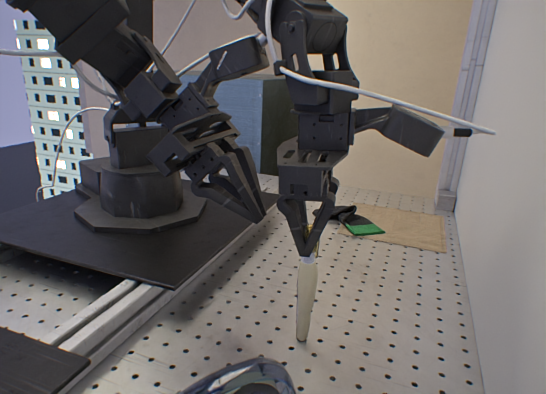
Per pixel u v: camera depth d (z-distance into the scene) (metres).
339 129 0.348
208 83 0.374
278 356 0.422
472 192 0.665
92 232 0.588
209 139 0.386
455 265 0.633
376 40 1.173
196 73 1.732
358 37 1.187
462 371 0.411
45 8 0.325
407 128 0.326
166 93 0.379
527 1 0.492
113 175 0.606
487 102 0.669
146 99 0.371
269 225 0.758
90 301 0.503
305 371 0.407
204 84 0.375
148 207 0.619
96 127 3.041
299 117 0.353
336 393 0.377
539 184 0.327
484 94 0.719
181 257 0.525
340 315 0.495
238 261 0.617
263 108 1.455
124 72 0.393
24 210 0.660
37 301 0.498
